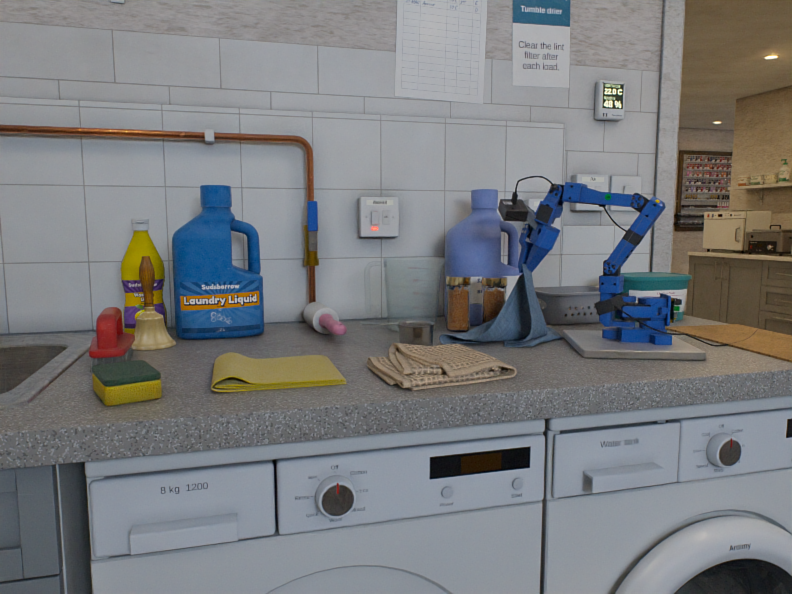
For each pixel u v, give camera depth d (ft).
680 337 3.742
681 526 3.116
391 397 2.443
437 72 4.419
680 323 4.276
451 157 4.495
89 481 2.319
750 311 16.198
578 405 2.617
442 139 4.461
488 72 4.523
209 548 2.458
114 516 2.333
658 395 2.721
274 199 4.195
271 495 2.489
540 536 2.867
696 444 3.030
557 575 2.917
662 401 2.730
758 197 17.842
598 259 4.922
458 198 4.547
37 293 3.875
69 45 3.786
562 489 2.853
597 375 2.796
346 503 2.504
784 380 2.903
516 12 4.525
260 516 2.485
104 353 2.810
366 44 4.267
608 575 2.997
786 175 16.588
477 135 4.529
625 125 4.876
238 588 2.509
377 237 4.418
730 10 10.921
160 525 2.352
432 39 4.382
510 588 2.856
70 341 3.600
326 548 2.590
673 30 4.850
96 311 3.979
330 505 2.487
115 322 2.867
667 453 2.990
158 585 2.421
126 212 3.957
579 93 4.738
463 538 2.759
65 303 3.924
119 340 3.044
